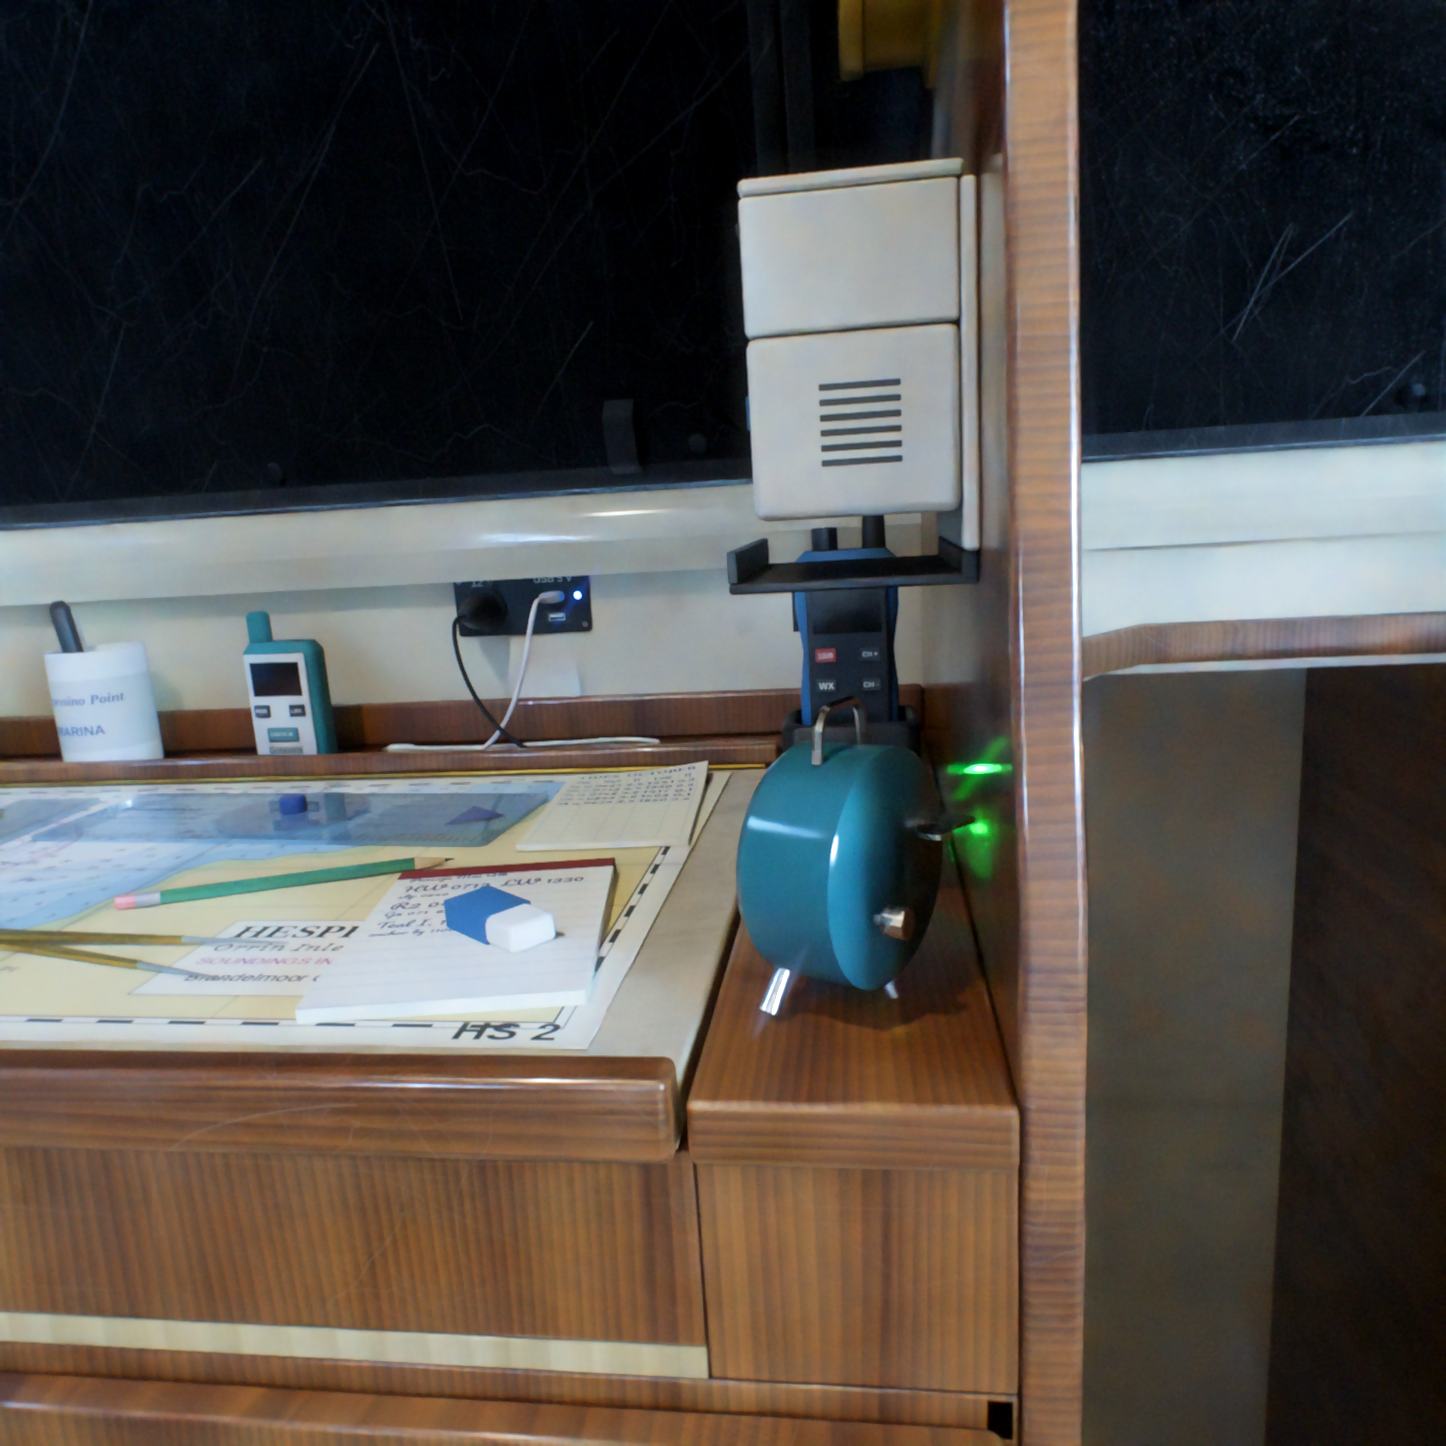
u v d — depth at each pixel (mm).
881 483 367
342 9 682
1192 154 672
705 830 593
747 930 359
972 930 439
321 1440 352
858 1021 366
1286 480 730
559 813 625
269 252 760
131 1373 378
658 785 673
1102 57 651
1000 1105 312
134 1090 339
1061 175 282
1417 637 760
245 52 700
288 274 766
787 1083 330
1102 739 1748
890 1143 316
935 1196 323
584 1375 354
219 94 714
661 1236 338
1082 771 300
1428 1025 1340
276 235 754
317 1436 351
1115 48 649
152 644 895
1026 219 285
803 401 365
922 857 382
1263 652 776
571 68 685
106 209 758
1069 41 279
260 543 834
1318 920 1664
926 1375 336
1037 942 302
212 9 690
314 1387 369
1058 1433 335
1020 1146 318
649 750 738
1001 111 286
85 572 860
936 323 357
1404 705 1375
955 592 484
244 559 839
